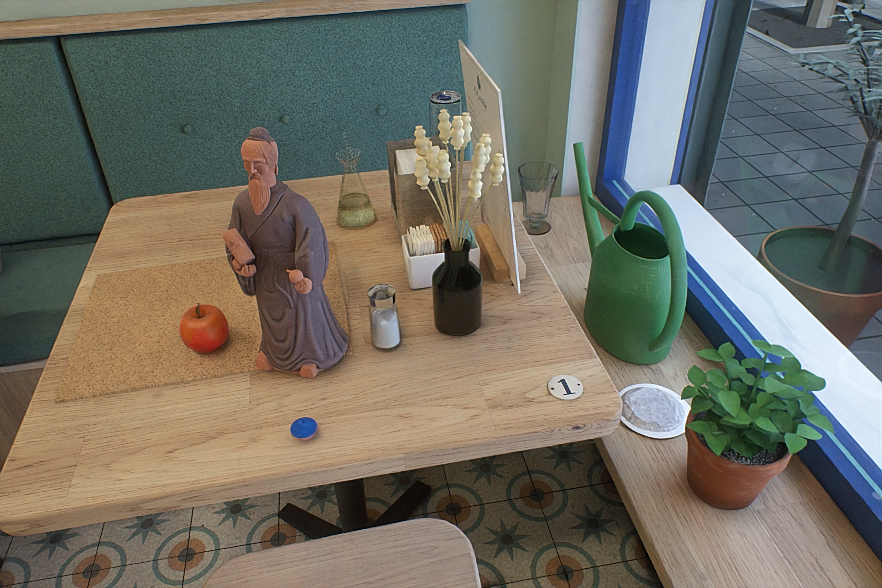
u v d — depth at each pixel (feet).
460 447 2.431
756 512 3.170
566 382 2.655
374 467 2.407
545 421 2.499
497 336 2.899
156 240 3.630
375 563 3.096
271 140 2.290
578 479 5.267
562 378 2.674
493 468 5.379
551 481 5.259
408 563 3.090
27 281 4.957
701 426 2.901
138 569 4.764
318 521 4.868
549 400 2.585
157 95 4.890
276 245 2.431
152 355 2.853
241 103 5.021
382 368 2.759
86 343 2.931
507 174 2.724
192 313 2.789
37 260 5.185
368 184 4.079
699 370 3.063
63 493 2.305
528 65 5.495
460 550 3.135
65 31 4.552
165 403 2.637
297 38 4.853
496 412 2.543
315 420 2.540
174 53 4.765
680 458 3.439
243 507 5.156
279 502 5.186
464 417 2.528
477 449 2.455
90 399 2.668
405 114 5.277
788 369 3.017
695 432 3.068
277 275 2.499
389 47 4.995
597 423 2.497
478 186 2.428
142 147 5.063
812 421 2.931
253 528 5.004
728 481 3.011
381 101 5.192
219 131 5.099
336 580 3.034
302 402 2.618
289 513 4.985
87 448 2.464
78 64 4.696
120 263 3.458
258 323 3.005
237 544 4.901
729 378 3.064
